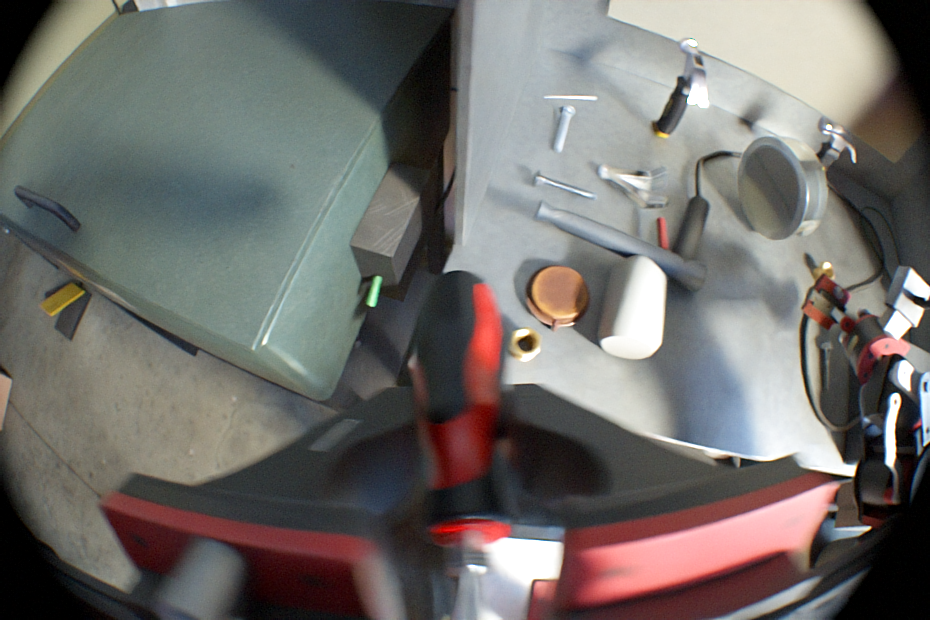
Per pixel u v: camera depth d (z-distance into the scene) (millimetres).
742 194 508
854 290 460
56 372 1210
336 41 482
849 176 568
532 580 651
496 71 341
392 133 473
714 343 435
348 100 431
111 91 471
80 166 406
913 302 234
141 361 1261
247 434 1187
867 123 445
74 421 1139
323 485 72
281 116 423
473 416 117
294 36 492
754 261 482
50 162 415
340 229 422
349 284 493
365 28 494
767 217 466
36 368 1206
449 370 128
